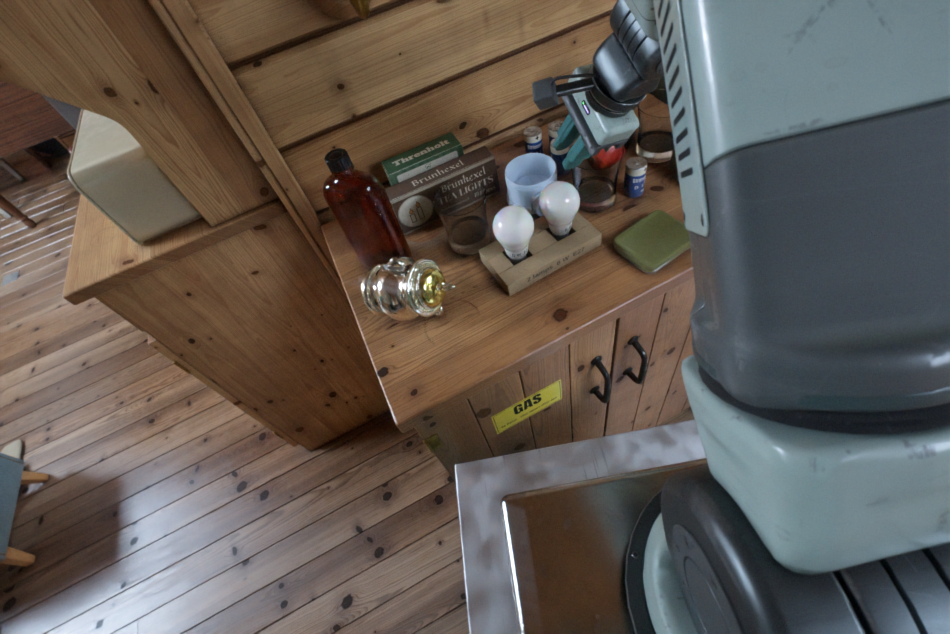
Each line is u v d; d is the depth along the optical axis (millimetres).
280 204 835
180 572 1306
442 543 1234
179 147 711
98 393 1755
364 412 1443
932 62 121
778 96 133
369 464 1402
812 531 146
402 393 620
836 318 138
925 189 127
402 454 1403
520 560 353
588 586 336
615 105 511
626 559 316
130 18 587
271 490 1406
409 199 759
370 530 1286
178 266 842
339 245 823
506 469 631
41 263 2337
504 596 543
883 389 131
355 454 1429
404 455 1400
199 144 720
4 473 1423
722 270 152
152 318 891
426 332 674
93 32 580
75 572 1357
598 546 350
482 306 685
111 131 770
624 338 752
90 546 1397
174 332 935
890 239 131
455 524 1257
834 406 138
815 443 142
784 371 143
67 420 1703
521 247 659
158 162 712
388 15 694
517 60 834
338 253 810
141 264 797
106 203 745
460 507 612
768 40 131
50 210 2638
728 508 186
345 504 1342
